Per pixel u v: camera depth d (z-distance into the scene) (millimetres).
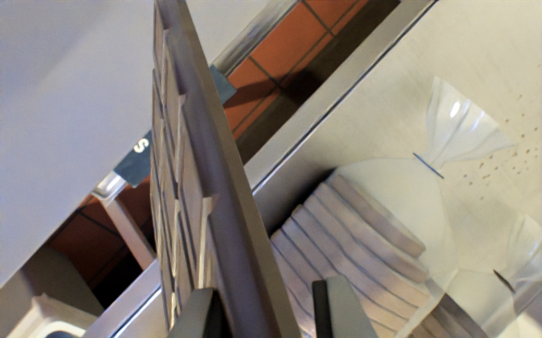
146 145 1293
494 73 727
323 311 109
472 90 725
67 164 495
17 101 457
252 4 497
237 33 503
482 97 736
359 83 632
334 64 1730
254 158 648
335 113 659
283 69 1737
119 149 507
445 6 654
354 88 633
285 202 687
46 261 1600
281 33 1683
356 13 1750
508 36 709
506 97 753
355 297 110
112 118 493
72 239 1710
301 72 1761
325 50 1756
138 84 489
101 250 1763
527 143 807
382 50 626
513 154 805
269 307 98
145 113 502
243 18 499
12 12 428
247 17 500
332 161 688
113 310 658
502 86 742
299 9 1673
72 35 451
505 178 821
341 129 672
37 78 455
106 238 1752
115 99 487
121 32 465
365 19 1739
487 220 845
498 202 837
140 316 677
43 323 1377
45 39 445
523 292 952
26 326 1406
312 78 1746
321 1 1689
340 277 118
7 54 439
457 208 809
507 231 875
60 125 478
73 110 477
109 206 1425
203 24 488
